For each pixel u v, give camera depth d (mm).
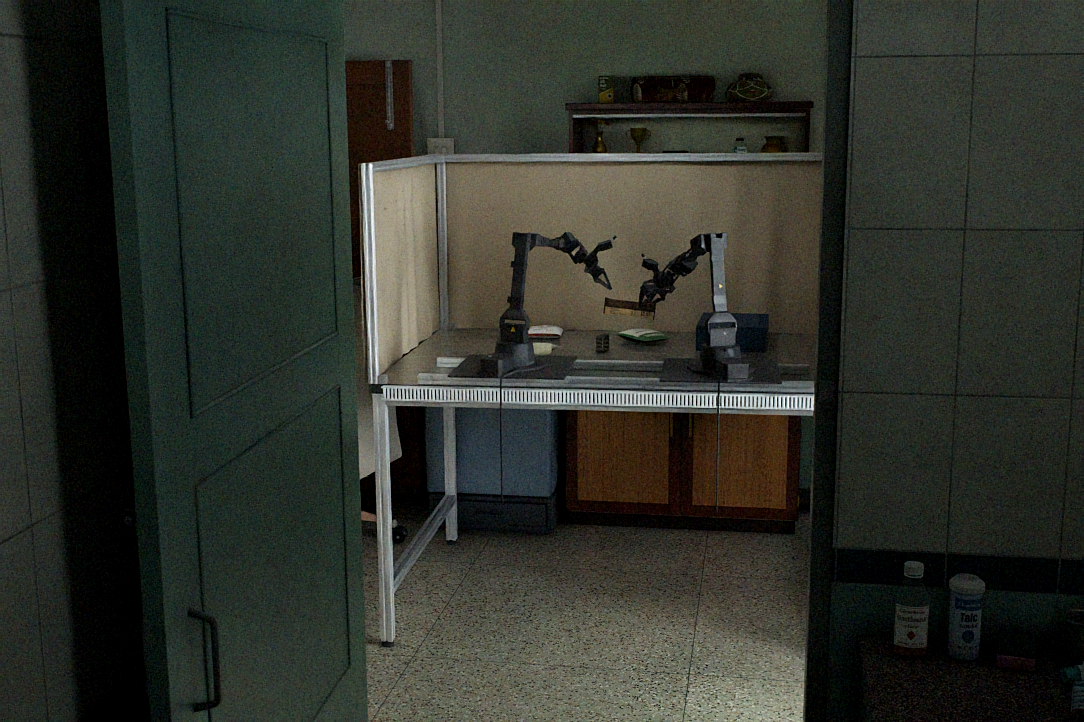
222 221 1809
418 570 5093
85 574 1737
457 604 4734
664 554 5260
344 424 2430
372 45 5786
